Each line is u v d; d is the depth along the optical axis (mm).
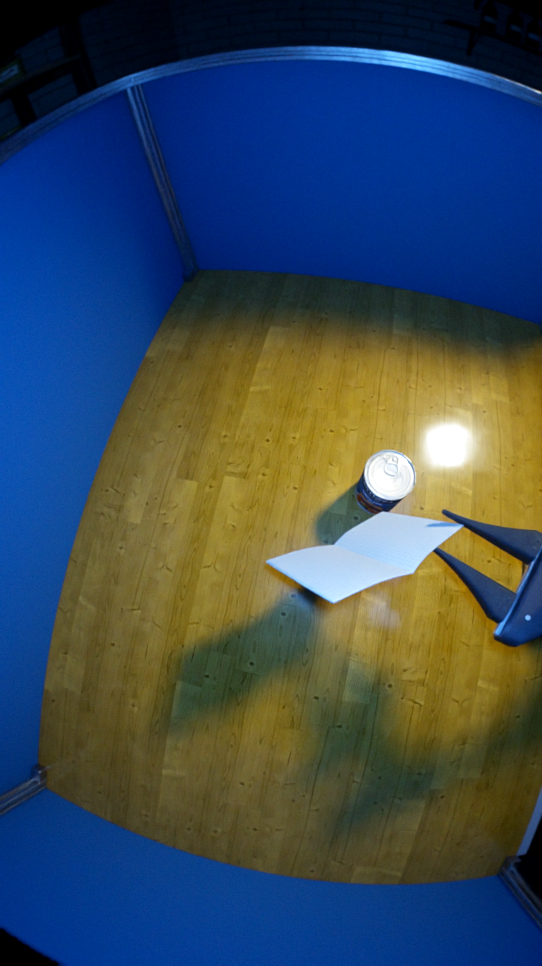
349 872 403
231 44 724
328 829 437
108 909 211
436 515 605
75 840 337
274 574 579
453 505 610
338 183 538
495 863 383
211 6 439
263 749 488
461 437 652
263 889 357
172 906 268
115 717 500
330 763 479
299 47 251
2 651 411
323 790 463
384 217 597
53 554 541
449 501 613
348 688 519
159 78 295
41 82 272
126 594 570
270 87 345
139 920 213
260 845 426
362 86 327
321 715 506
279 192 577
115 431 671
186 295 791
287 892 357
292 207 611
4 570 422
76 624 551
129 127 383
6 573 426
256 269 806
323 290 782
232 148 478
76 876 252
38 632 504
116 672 526
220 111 395
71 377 514
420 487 622
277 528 604
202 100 368
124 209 491
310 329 740
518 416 667
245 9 494
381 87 323
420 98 327
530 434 654
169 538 601
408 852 413
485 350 722
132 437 666
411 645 538
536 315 730
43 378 449
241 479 633
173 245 703
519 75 628
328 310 759
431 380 694
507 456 639
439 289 755
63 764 462
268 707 511
